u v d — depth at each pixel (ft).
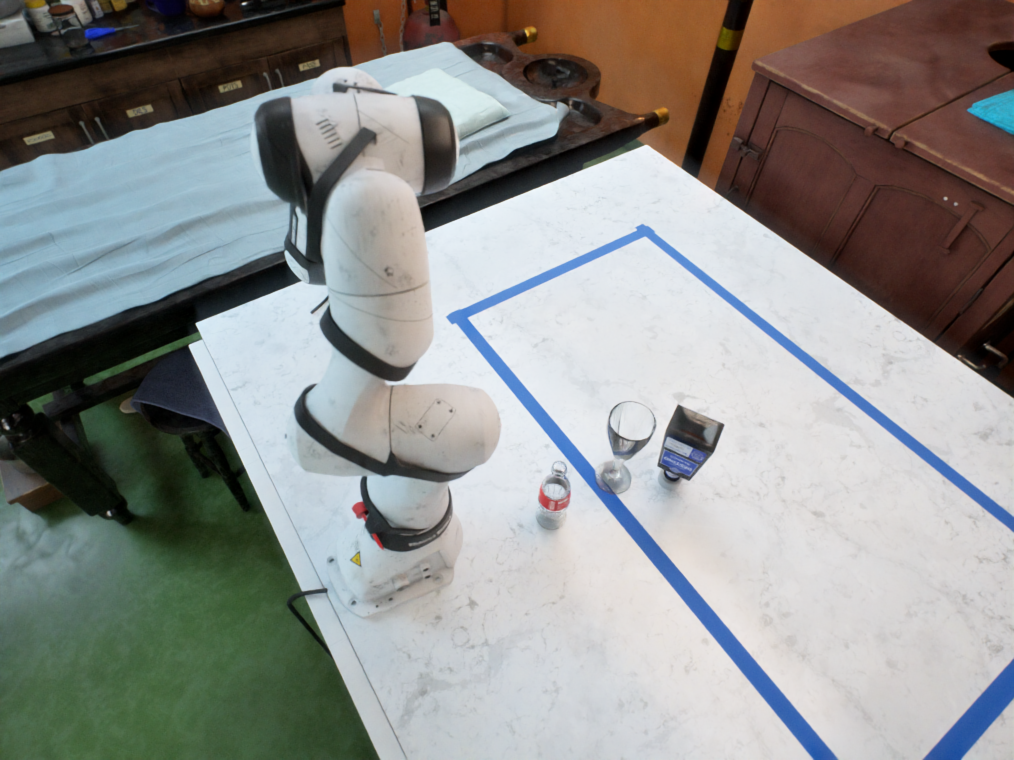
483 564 3.196
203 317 4.916
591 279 4.566
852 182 4.506
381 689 2.820
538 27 11.543
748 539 3.312
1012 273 3.891
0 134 7.616
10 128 7.634
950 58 4.727
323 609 3.047
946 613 3.088
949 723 2.782
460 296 4.426
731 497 3.467
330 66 9.470
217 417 5.352
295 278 5.186
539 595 3.102
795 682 2.874
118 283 4.775
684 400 3.885
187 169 5.735
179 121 6.263
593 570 3.188
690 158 6.912
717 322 4.317
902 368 4.087
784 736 2.736
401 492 2.570
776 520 3.385
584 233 4.900
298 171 1.936
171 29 8.036
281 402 3.812
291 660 5.622
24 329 4.490
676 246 4.823
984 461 3.649
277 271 5.025
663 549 3.267
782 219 5.172
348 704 5.407
